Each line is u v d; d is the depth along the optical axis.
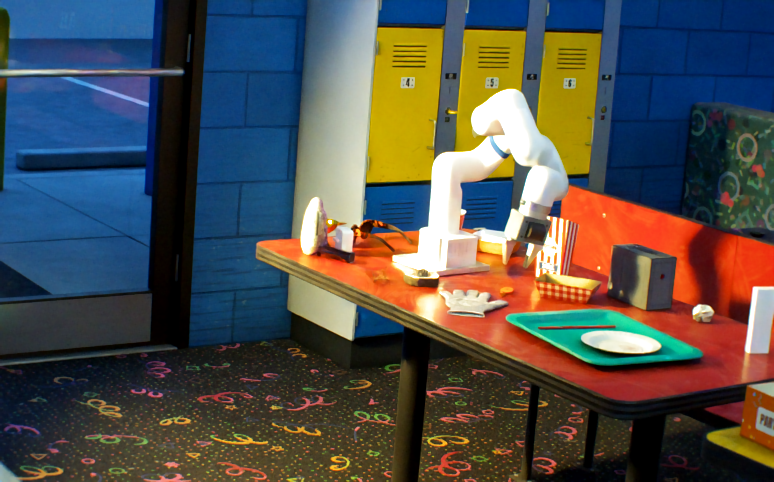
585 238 4.911
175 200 5.859
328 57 5.857
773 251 4.275
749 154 6.911
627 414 3.207
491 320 3.755
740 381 3.399
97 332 5.781
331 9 5.826
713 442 2.980
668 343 3.627
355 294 3.961
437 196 4.207
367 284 4.007
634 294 3.989
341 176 5.821
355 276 4.081
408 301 3.871
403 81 5.717
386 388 5.684
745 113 6.943
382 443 5.104
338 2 5.786
